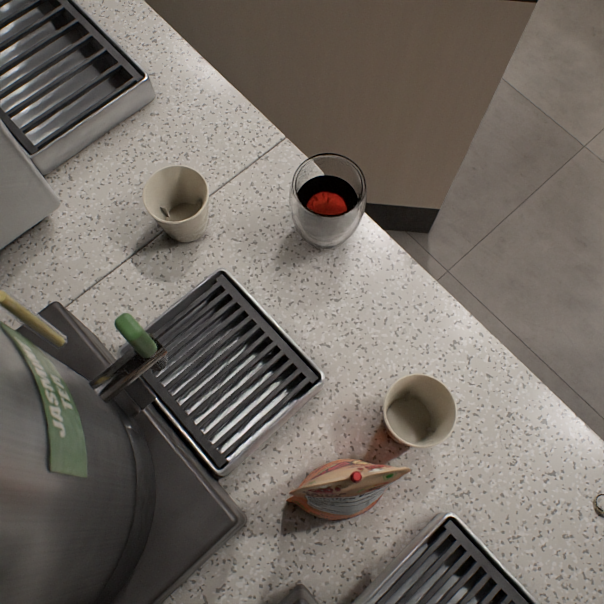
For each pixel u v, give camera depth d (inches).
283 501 26.84
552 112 76.01
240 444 26.16
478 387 28.65
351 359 28.99
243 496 26.88
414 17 40.76
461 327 29.60
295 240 30.96
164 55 34.56
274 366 28.57
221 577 25.80
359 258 30.69
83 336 23.93
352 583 25.82
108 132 32.84
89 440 15.45
